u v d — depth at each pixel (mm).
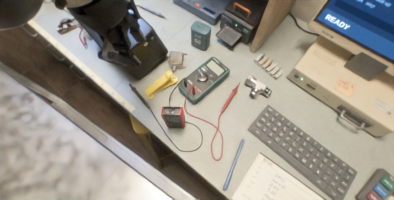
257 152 527
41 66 1529
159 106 575
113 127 1341
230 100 577
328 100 565
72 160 553
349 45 528
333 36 540
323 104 589
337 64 573
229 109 576
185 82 544
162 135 541
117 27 305
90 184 529
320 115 574
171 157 1268
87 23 265
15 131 584
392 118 507
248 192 479
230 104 583
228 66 637
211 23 703
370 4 443
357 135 552
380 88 543
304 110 580
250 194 477
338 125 563
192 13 731
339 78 553
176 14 727
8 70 918
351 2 463
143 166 1101
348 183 495
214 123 558
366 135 553
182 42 674
